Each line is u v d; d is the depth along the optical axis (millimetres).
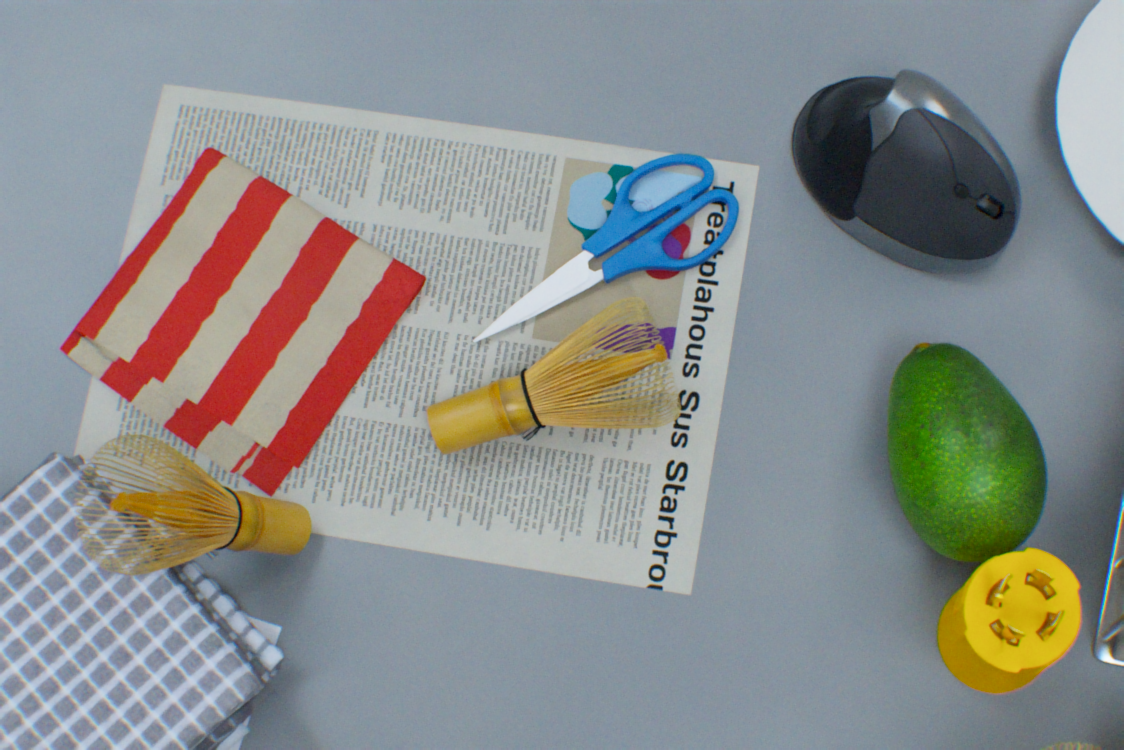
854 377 967
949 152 925
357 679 941
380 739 933
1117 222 955
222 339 984
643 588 946
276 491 967
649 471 960
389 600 950
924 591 938
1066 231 981
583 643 940
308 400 974
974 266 967
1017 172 991
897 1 1018
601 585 947
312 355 979
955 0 1017
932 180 932
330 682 941
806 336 974
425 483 964
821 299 978
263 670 903
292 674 943
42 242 1008
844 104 963
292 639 948
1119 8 986
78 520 897
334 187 1007
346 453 970
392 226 999
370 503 963
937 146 924
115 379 984
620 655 938
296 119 1018
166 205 1009
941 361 914
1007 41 1010
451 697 937
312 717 937
